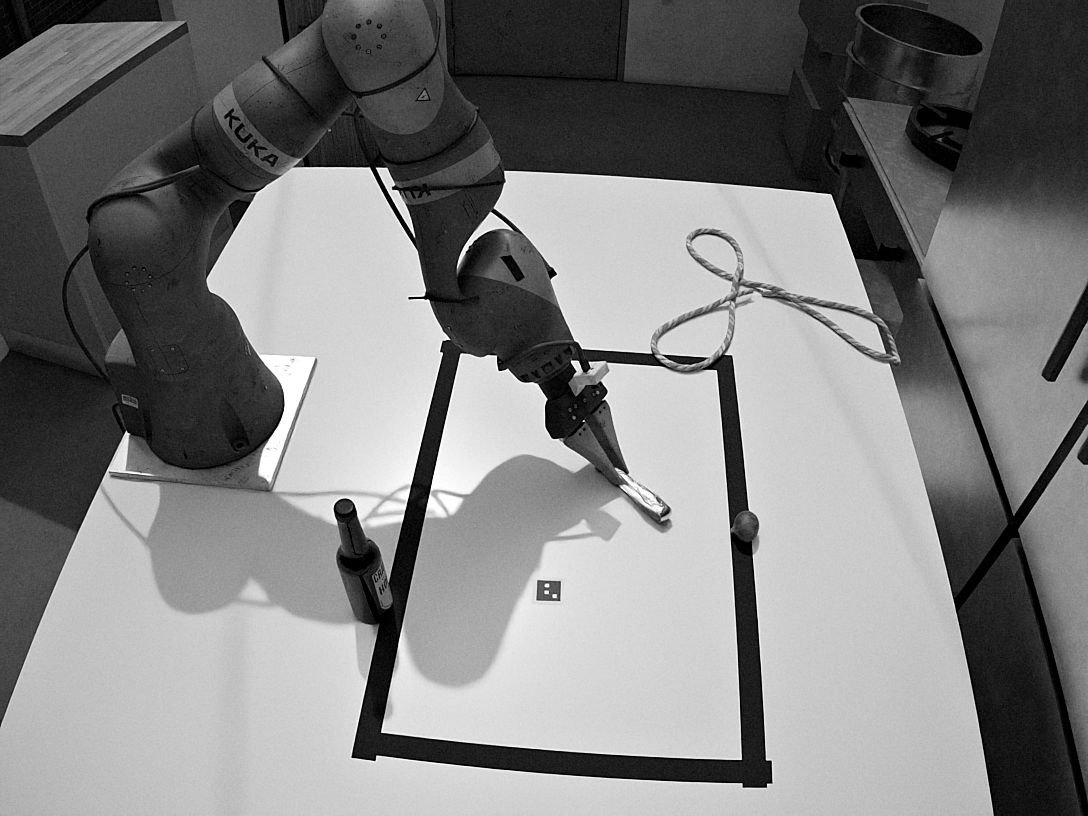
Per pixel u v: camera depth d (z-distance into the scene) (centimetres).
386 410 132.7
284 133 93.1
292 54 93.0
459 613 107.8
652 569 112.8
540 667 102.6
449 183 97.6
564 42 390.9
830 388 137.2
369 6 82.0
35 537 210.6
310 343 143.5
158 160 99.2
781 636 105.4
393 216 170.7
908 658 102.5
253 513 118.2
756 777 92.1
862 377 139.1
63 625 103.6
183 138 96.1
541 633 106.0
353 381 137.1
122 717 95.1
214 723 95.6
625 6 374.1
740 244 165.2
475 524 117.7
